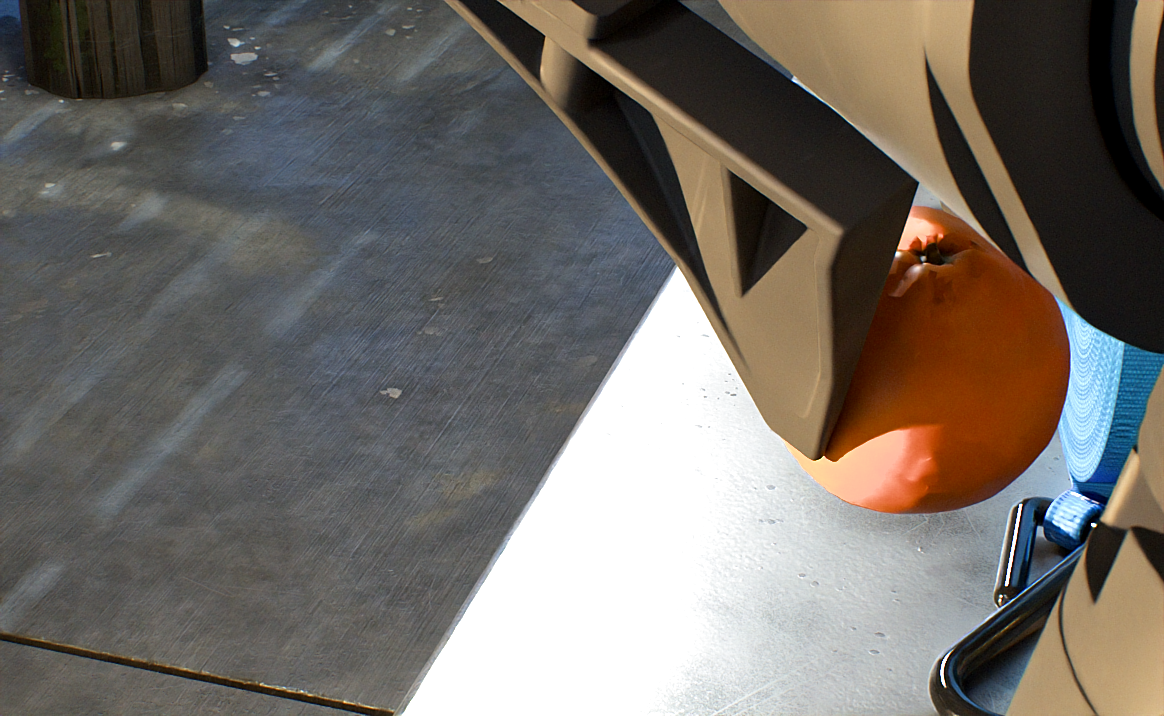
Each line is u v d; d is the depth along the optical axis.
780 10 0.164
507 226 2.727
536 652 0.469
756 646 0.472
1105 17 0.142
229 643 1.930
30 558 2.049
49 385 2.350
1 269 2.607
